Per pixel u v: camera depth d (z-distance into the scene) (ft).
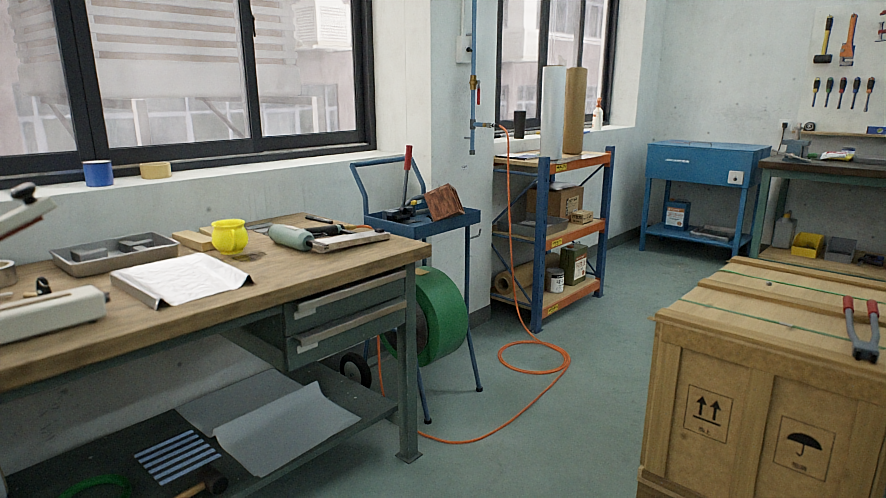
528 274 11.324
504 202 11.481
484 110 9.595
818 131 13.554
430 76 8.498
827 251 12.896
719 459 5.422
